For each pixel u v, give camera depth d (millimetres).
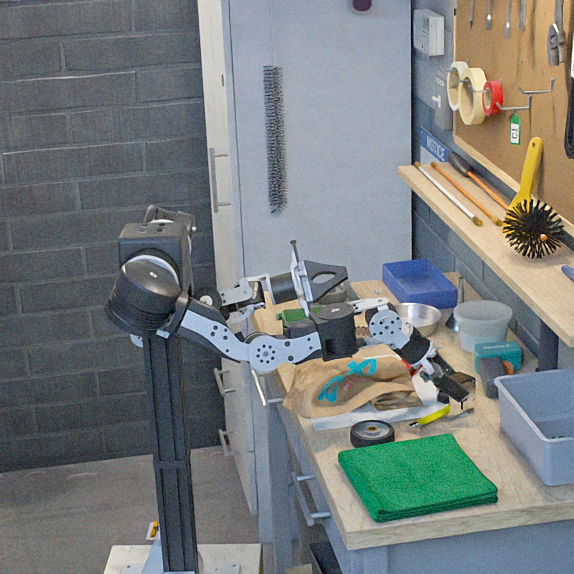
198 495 3678
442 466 1978
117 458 3907
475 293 2702
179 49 3481
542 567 1982
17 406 3779
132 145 3553
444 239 2941
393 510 1857
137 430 3883
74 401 3809
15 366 3727
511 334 2489
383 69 3003
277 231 3101
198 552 2427
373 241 3161
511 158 2343
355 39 2963
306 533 3164
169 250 2099
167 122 3548
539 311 1927
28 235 3590
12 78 3424
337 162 3066
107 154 3549
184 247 2138
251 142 3005
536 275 2049
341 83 2995
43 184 3544
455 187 2530
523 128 2264
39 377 3757
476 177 2536
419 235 3145
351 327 2059
